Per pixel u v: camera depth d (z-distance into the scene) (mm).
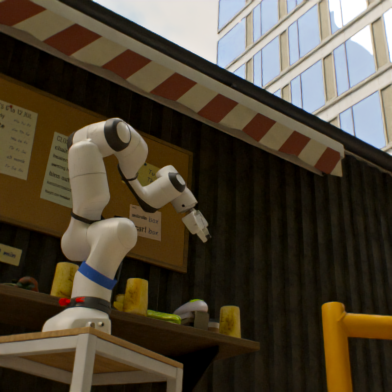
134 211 2308
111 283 1599
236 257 2570
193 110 2475
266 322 2554
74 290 1583
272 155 2991
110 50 2321
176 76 2494
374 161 3421
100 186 1674
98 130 1741
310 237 2951
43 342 1340
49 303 1637
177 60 2697
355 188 3326
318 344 2695
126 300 1847
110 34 2358
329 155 2954
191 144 2694
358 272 3077
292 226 2873
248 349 2030
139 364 1433
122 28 2535
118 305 1895
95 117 2370
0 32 2283
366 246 3208
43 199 2088
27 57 2304
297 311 2669
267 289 2635
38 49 2352
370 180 3485
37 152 2146
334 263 2960
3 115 2119
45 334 1346
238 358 2365
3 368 1808
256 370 2397
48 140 2194
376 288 3095
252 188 2811
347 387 1853
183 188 2092
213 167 2722
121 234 1607
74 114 2313
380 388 2809
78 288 1575
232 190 2738
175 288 2309
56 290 1728
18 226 1999
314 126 3136
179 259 2352
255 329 2478
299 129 2890
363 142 3321
